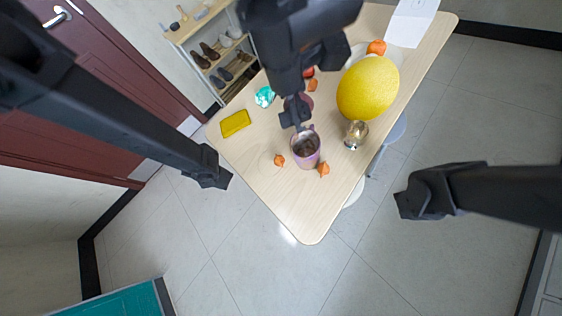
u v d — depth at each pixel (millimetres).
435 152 1002
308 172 384
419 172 223
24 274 950
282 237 1005
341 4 118
